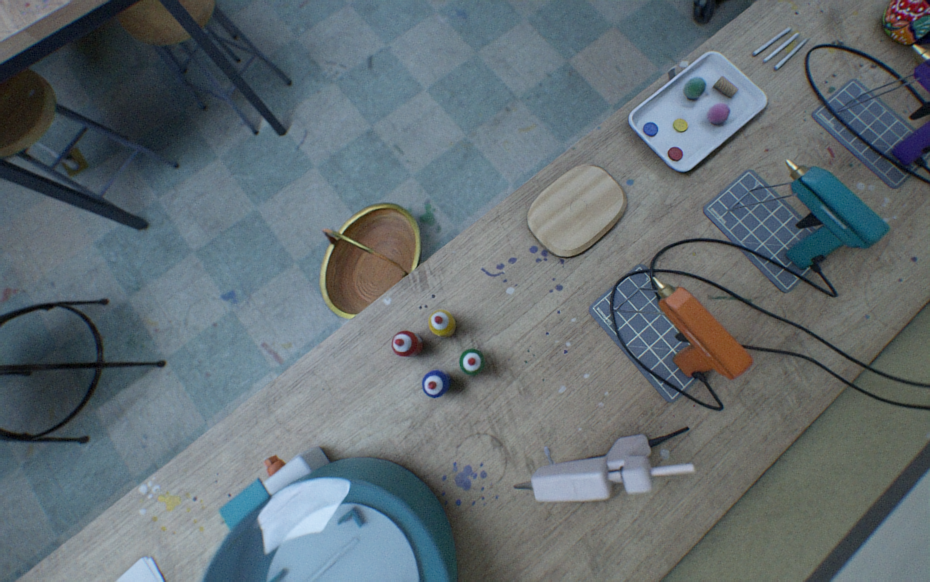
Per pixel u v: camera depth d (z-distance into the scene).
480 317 0.618
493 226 0.652
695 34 1.760
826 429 0.578
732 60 0.723
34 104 1.152
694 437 0.581
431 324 0.548
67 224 1.556
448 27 1.765
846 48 0.725
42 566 0.542
